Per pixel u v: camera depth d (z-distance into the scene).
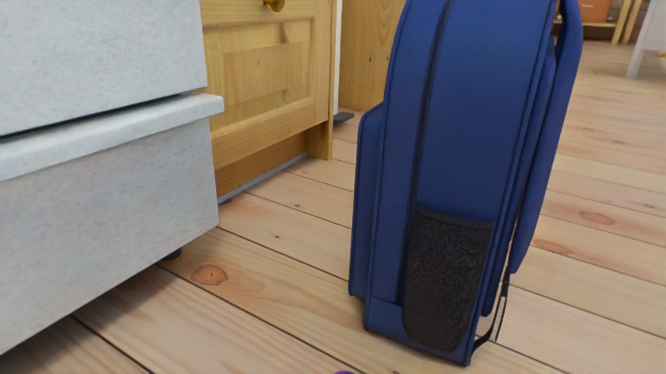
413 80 0.385
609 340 0.549
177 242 0.580
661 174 1.056
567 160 1.119
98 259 0.481
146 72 0.468
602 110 1.594
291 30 0.813
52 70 0.385
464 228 0.403
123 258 0.510
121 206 0.489
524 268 0.683
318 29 0.880
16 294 0.413
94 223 0.465
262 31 0.745
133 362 0.494
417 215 0.426
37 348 0.508
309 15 0.841
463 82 0.368
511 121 0.360
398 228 0.452
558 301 0.617
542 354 0.524
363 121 0.466
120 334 0.532
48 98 0.389
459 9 0.379
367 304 0.514
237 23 0.682
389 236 0.460
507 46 0.353
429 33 0.380
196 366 0.492
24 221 0.402
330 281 0.638
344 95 1.497
